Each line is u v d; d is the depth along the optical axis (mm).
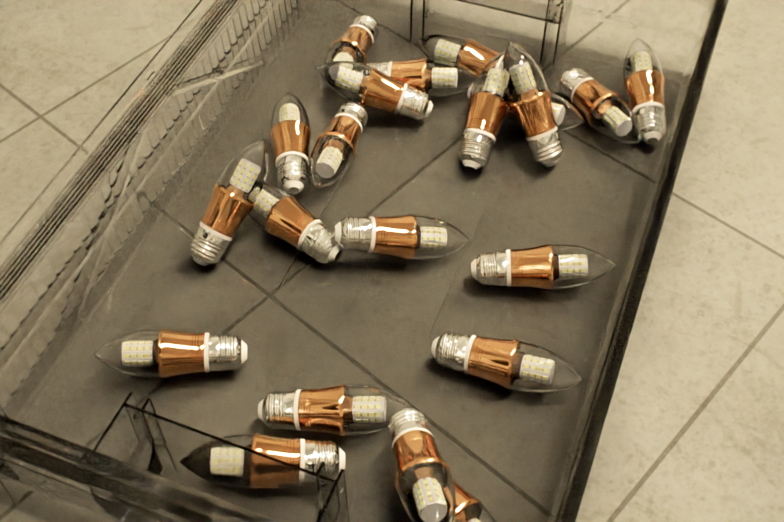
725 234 813
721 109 906
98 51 964
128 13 1000
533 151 843
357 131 850
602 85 875
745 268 791
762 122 895
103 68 948
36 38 977
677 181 851
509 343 700
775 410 711
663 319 761
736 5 1001
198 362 705
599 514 662
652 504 667
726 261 796
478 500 631
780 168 859
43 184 854
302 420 675
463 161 840
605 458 688
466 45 900
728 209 830
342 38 908
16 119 905
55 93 926
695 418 707
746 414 709
